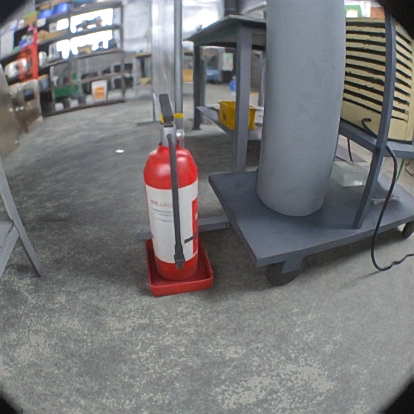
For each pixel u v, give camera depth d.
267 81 0.611
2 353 0.434
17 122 2.548
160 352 0.540
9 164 1.693
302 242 0.638
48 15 2.516
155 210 0.606
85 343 0.537
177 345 0.560
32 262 0.679
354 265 0.766
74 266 0.776
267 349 0.542
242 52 0.931
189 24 5.856
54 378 0.426
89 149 1.794
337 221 0.716
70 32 2.781
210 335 0.586
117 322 0.608
